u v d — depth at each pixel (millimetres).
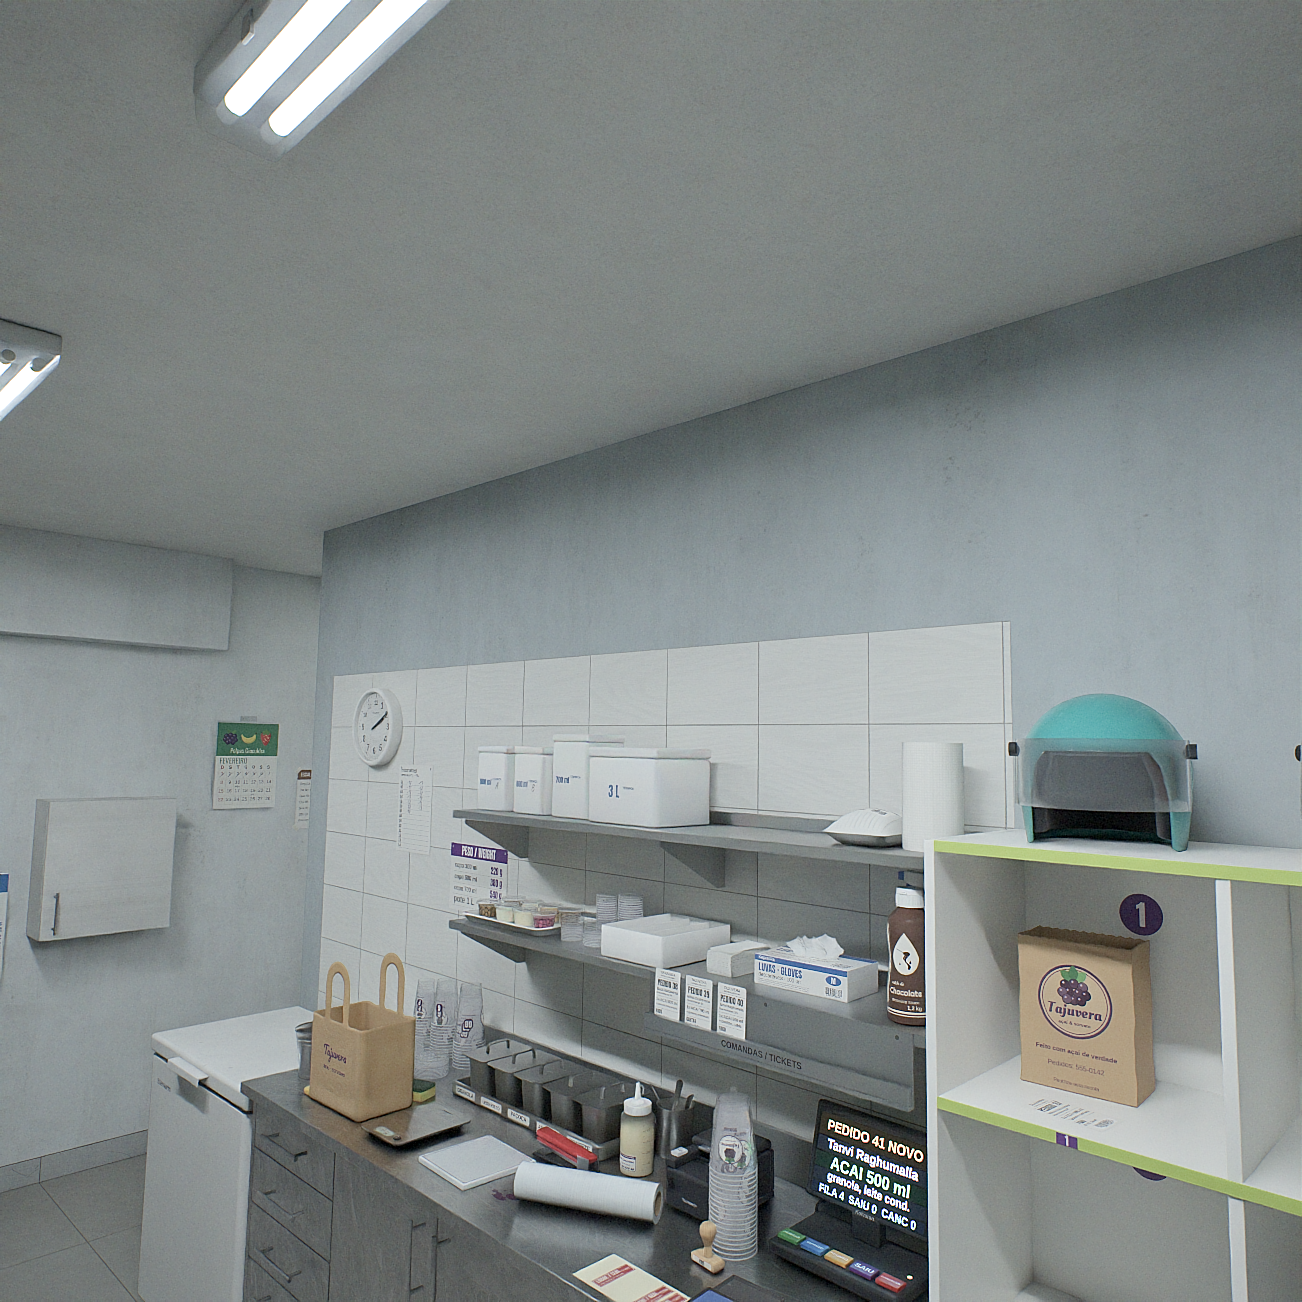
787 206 1514
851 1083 1693
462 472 3029
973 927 1631
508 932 2465
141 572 4247
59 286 1825
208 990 4493
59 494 3389
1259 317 1603
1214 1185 1238
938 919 1546
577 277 1755
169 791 4420
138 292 1844
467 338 2028
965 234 1587
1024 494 1862
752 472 2347
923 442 2025
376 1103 2415
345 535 3783
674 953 2106
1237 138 1329
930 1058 1523
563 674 2782
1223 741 1589
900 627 2027
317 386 2316
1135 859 1336
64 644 4147
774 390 2292
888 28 1138
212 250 1681
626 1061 2479
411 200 1515
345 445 2773
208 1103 2852
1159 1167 1284
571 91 1257
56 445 2820
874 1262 1715
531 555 2936
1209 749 1602
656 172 1431
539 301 1853
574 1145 2149
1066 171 1411
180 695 4479
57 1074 4038
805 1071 1761
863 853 1740
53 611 3993
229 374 2250
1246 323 1616
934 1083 1515
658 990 2051
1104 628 1737
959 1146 1553
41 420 2600
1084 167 1401
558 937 2412
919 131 1326
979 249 1634
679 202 1508
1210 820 1593
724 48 1175
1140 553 1704
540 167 1423
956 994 1575
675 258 1681
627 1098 2279
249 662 4720
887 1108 1956
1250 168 1396
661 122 1316
